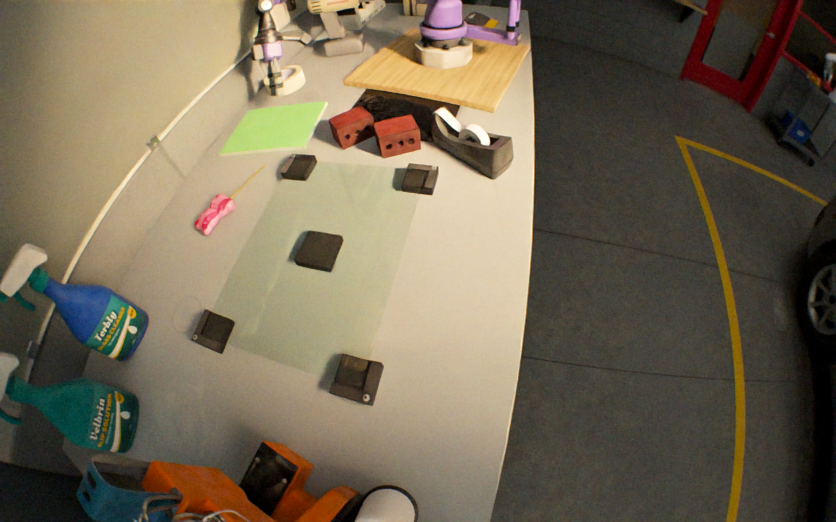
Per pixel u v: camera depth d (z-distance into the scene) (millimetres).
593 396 1143
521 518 933
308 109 700
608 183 1708
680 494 856
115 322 375
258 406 380
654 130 1973
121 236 493
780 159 1838
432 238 498
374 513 217
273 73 625
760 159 1826
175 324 448
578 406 1131
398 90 709
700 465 899
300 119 680
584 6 2354
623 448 1015
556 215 1609
